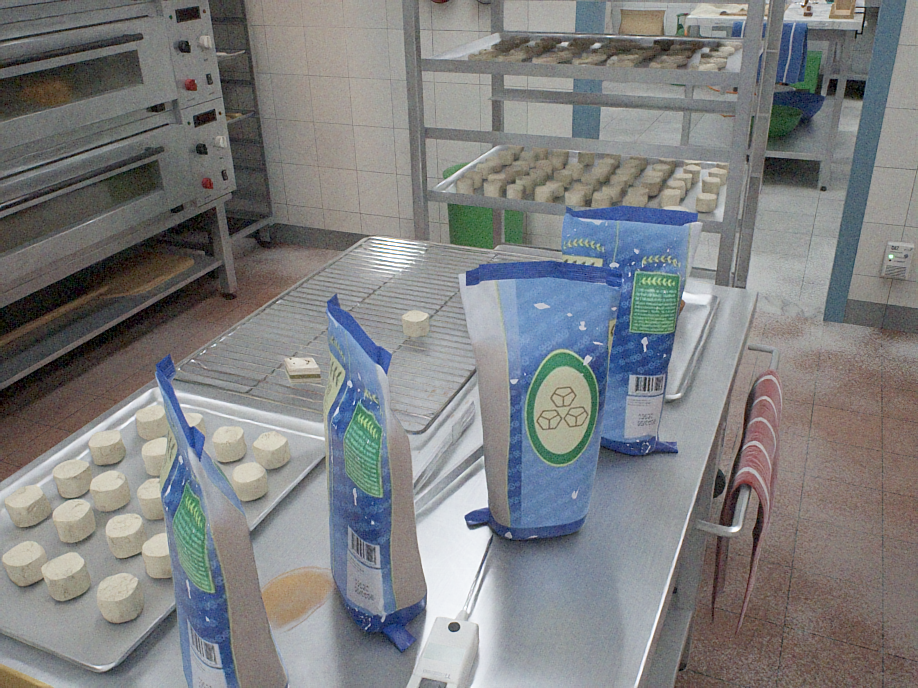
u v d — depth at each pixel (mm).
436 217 3672
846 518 2164
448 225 3665
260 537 875
